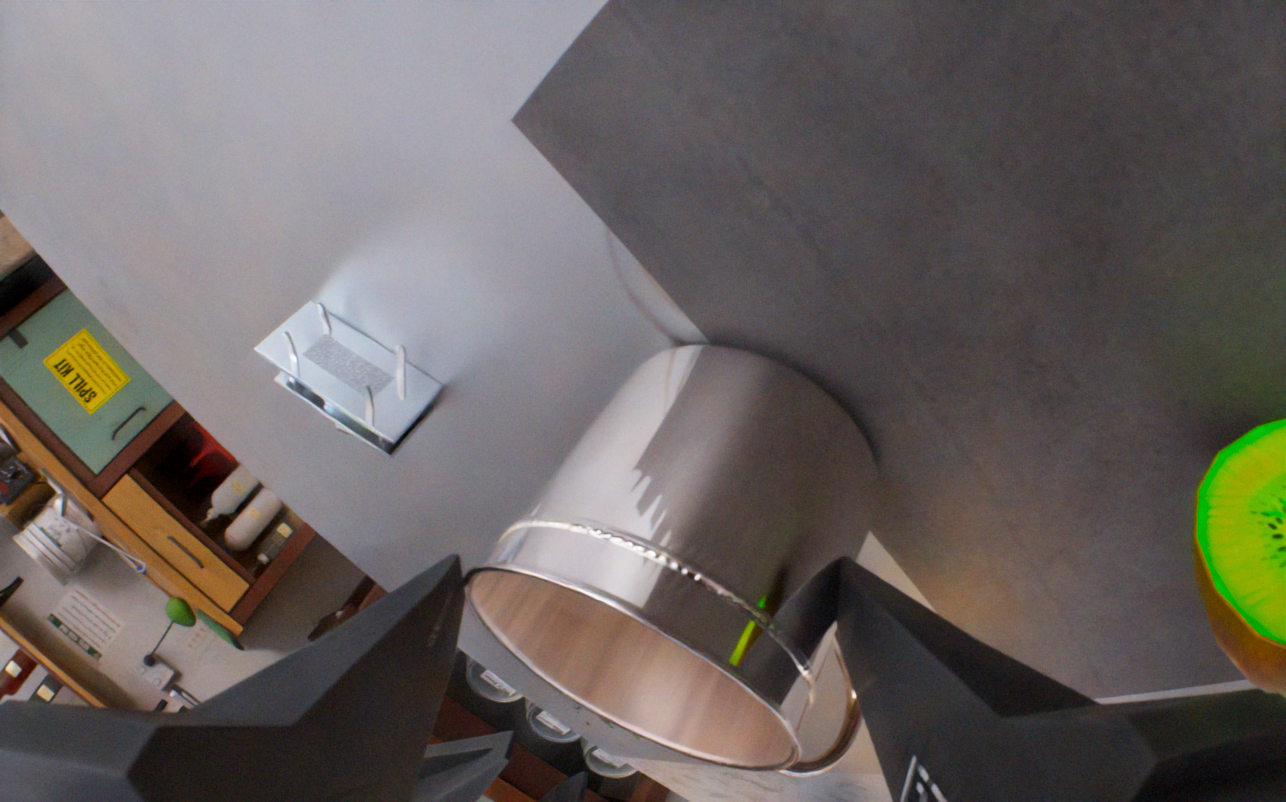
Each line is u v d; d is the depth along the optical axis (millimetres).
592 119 110
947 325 117
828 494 125
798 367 138
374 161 137
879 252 111
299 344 179
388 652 88
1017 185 93
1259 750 54
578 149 116
